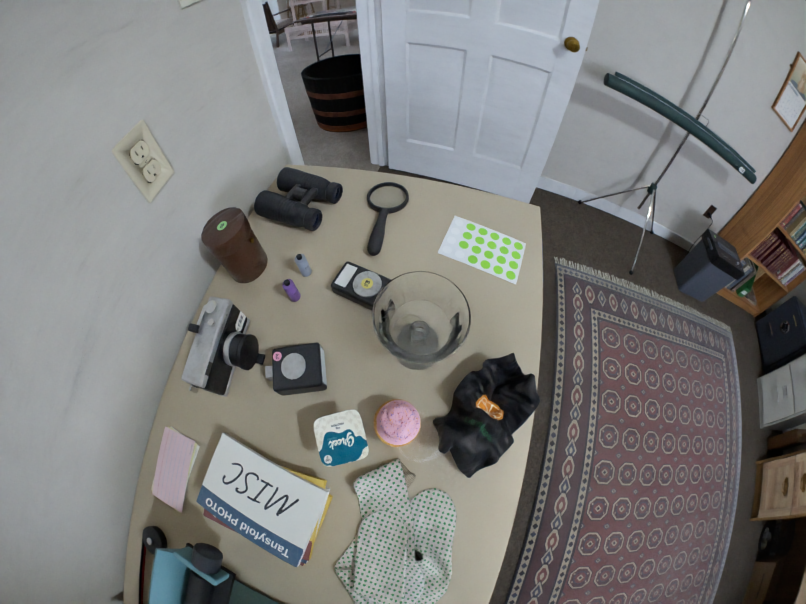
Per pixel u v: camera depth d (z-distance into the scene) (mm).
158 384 429
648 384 1088
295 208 514
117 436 329
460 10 753
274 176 654
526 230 537
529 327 453
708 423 950
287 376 393
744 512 639
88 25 92
